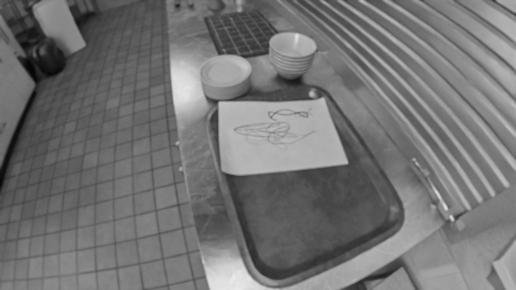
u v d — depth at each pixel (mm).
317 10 801
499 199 301
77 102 2028
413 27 442
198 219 476
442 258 512
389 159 564
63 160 1591
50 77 2370
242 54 850
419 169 502
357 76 685
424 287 587
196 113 667
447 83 403
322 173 489
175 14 1136
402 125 556
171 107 1939
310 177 483
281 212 437
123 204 1389
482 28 282
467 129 372
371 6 552
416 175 530
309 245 395
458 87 374
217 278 401
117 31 2998
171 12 1160
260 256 385
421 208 473
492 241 350
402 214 403
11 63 1680
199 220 475
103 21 3338
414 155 527
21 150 1645
